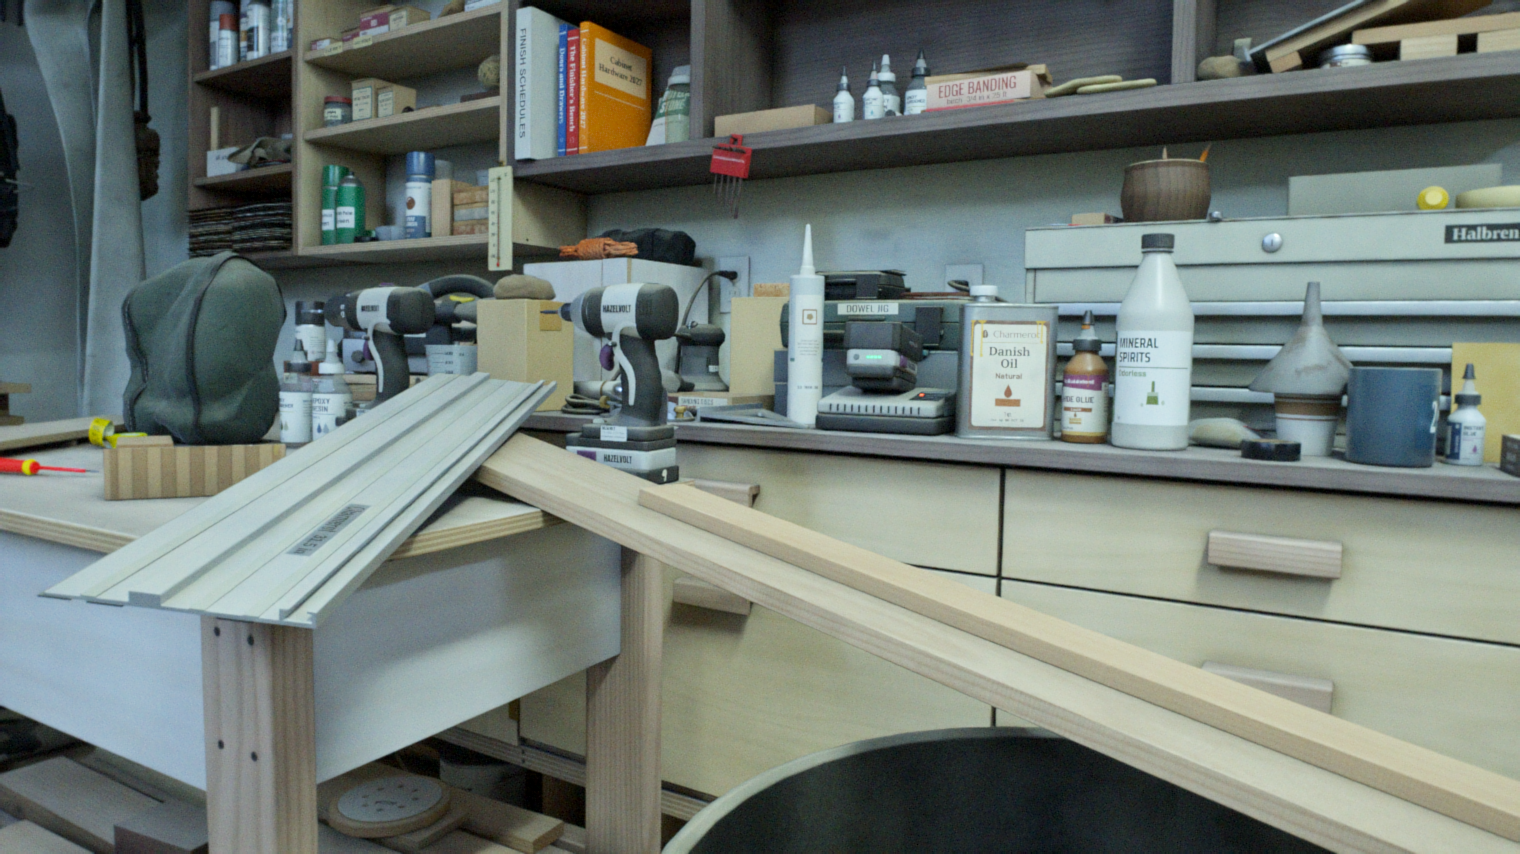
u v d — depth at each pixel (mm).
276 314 1425
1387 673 950
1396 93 1206
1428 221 1090
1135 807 763
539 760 1589
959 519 1179
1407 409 937
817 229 1878
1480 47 1143
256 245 2393
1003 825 780
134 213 2460
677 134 1905
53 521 802
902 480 1216
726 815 640
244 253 2462
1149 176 1329
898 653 683
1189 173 1314
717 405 1535
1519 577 890
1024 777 779
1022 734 781
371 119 2182
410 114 2111
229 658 725
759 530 843
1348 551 964
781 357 1560
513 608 980
